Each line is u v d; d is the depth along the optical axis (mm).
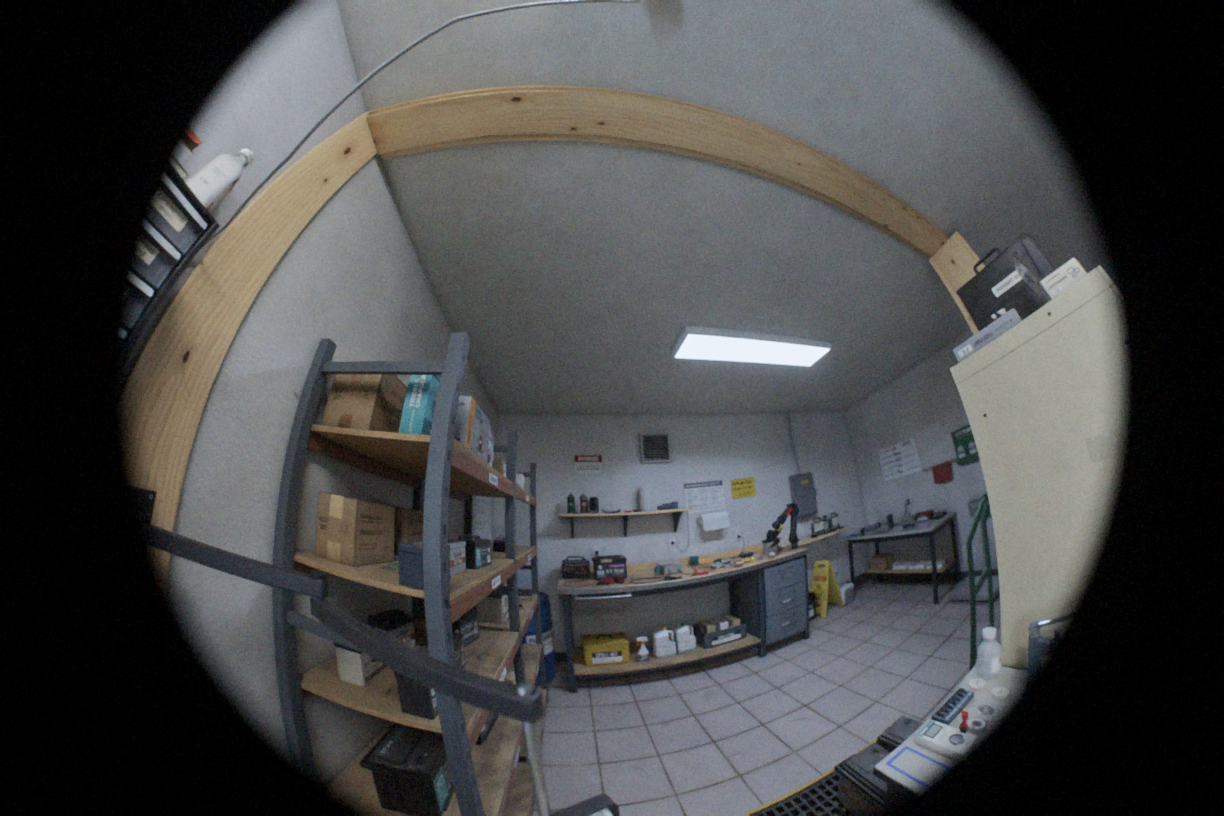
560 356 2009
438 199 870
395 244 897
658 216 1073
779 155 751
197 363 190
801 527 2789
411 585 435
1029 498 241
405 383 1111
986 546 571
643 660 1673
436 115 556
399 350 1047
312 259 484
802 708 885
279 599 281
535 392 2504
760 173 846
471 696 143
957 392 1825
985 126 355
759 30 394
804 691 1037
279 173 288
